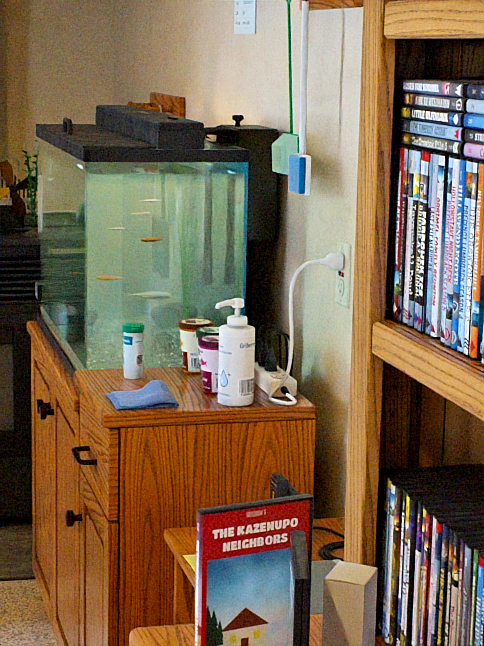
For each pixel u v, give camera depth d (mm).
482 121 1367
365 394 1617
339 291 2598
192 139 2799
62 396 3045
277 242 3005
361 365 1628
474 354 1398
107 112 3346
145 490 2505
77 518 2806
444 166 1467
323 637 1485
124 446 2482
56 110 4864
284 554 1559
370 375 1610
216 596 1528
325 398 2717
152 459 2498
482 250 1379
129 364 2722
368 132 1585
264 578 1552
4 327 4117
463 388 1356
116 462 2486
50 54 4826
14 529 4226
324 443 2730
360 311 1626
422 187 1517
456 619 1462
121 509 2501
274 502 1542
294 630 1331
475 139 1389
